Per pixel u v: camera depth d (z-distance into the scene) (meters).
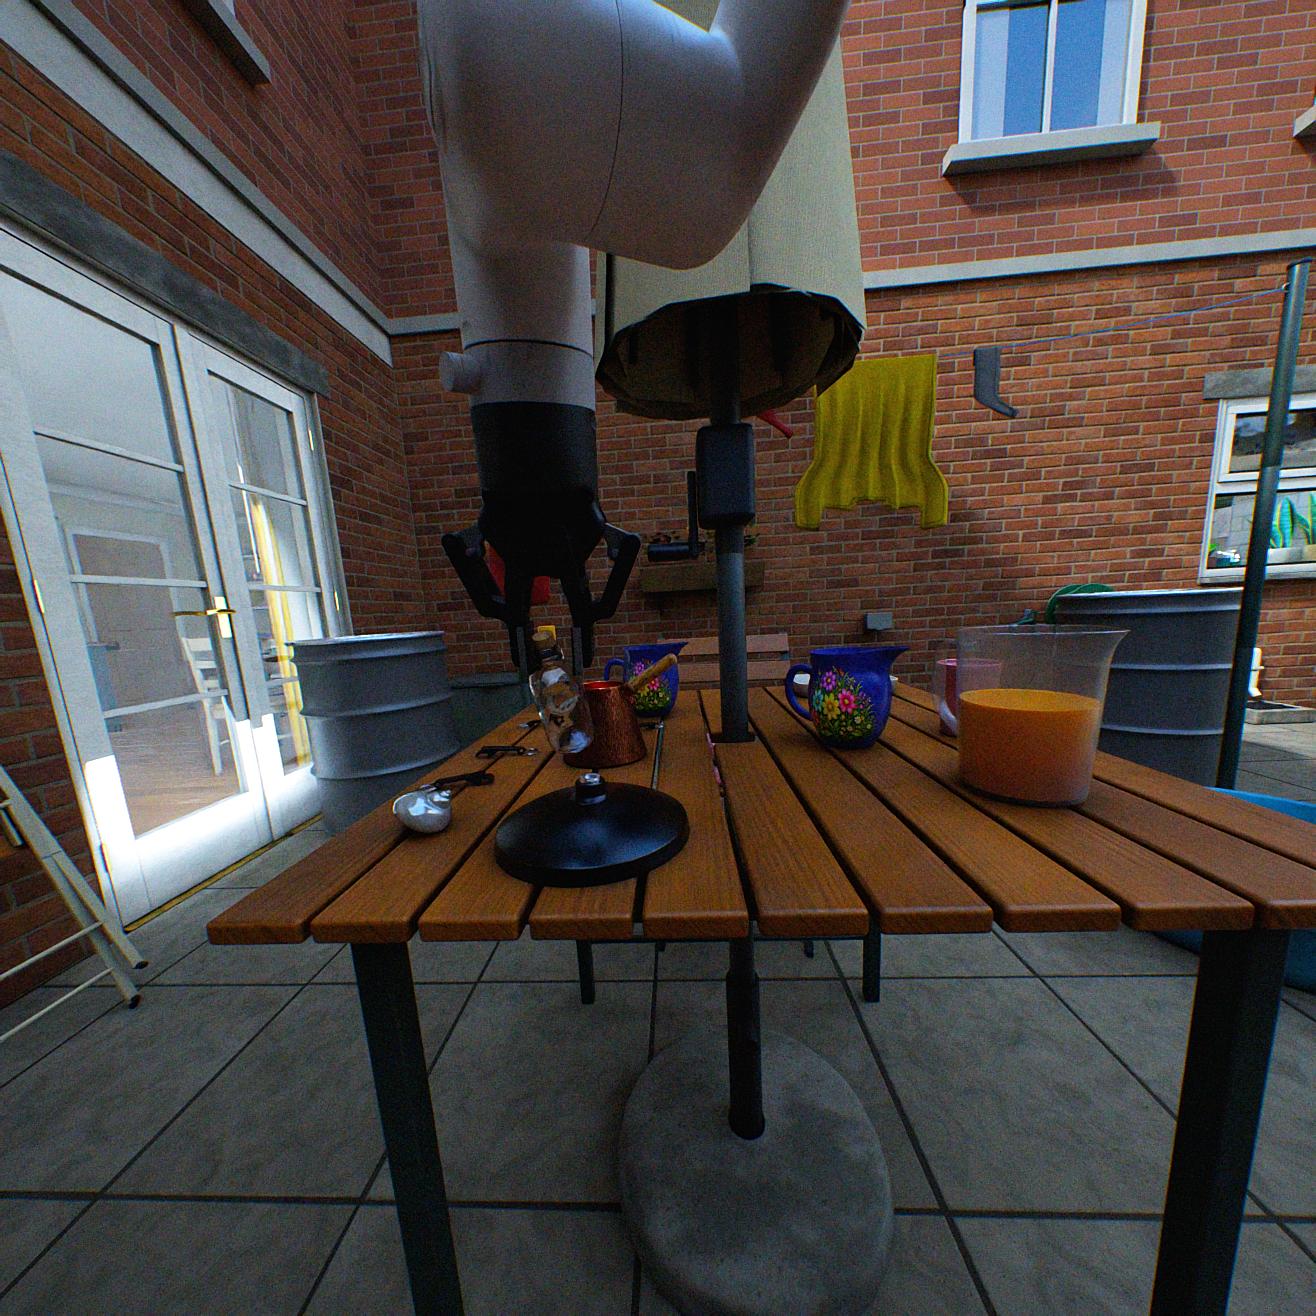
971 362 2.945
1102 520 3.051
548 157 0.178
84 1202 0.793
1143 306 2.849
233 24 1.945
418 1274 0.427
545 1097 0.921
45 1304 0.673
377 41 2.834
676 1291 0.627
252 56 2.031
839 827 0.396
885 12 2.683
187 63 1.837
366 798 2.060
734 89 0.192
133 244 1.613
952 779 0.483
